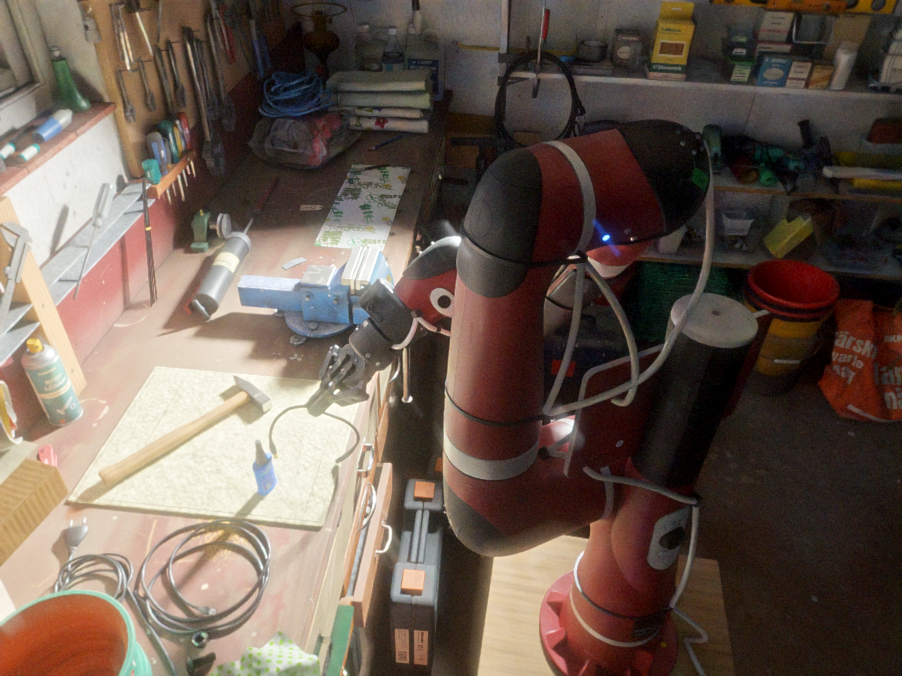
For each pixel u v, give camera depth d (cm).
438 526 178.1
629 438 76.3
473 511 76.4
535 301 59.4
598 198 56.9
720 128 251.4
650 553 84.1
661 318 278.8
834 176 241.1
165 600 96.2
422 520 173.3
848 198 243.5
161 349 138.6
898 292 293.4
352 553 136.1
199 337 142.0
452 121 268.0
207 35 177.5
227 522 106.6
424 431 242.1
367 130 230.3
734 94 255.2
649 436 75.2
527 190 55.1
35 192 120.2
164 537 103.6
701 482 227.7
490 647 102.2
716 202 282.7
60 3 127.7
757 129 262.4
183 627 92.8
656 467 76.3
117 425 121.4
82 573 98.2
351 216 183.6
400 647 167.4
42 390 116.0
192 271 161.0
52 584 97.6
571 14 243.6
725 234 278.1
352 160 211.5
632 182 58.2
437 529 177.4
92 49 133.0
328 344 141.4
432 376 264.9
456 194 292.1
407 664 172.7
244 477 113.1
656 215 61.0
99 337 139.9
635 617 90.3
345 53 259.7
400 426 232.5
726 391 68.6
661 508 79.4
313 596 97.6
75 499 108.7
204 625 93.5
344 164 209.1
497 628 104.5
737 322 65.6
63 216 128.5
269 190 191.3
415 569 162.4
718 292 267.6
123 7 138.5
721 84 226.4
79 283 123.9
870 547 209.7
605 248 70.2
